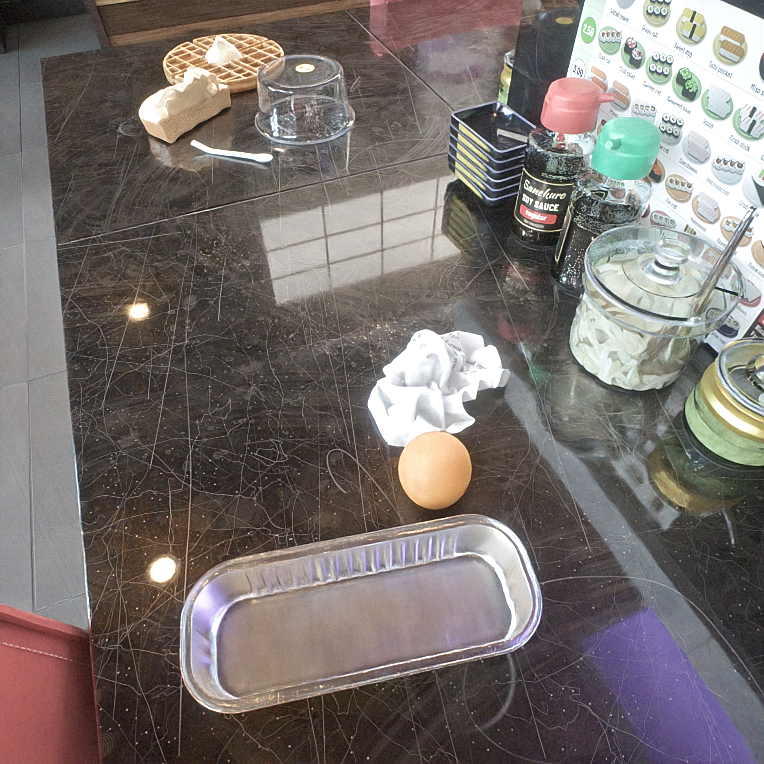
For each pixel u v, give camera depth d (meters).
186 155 0.692
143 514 0.390
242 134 0.723
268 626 0.342
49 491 1.214
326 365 0.474
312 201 0.627
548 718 0.310
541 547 0.372
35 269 1.683
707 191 0.435
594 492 0.397
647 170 0.434
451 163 0.633
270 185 0.648
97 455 0.421
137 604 0.352
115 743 0.305
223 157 0.688
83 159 0.688
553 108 0.474
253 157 0.678
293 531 0.381
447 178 0.653
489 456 0.417
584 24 0.499
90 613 0.348
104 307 0.522
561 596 0.352
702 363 0.471
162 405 0.449
